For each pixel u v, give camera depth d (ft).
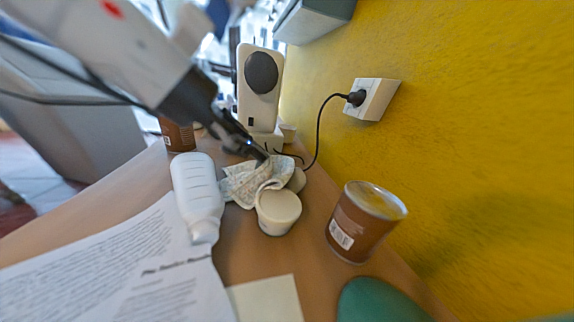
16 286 0.598
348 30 1.557
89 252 0.670
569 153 0.599
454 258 0.800
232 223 0.844
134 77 0.452
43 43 4.344
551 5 0.661
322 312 0.595
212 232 0.660
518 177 0.658
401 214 0.635
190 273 0.602
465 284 0.781
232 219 0.866
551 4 0.662
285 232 0.808
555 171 0.613
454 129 0.794
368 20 1.334
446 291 0.838
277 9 2.049
